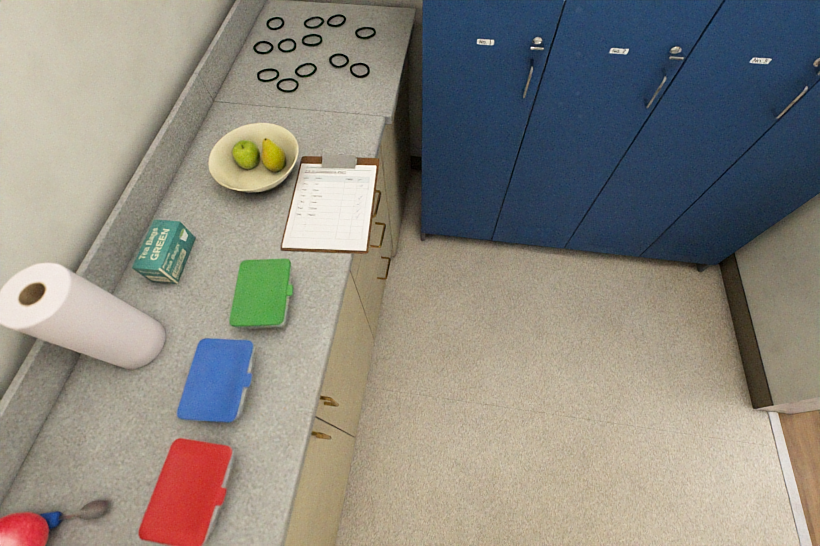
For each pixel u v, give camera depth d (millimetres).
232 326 915
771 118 1142
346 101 1246
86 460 793
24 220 780
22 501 763
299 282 962
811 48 962
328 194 1075
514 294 1911
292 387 849
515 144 1367
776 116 1096
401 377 1744
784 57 990
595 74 1101
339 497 1358
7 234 753
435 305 1895
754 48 981
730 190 1412
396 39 1382
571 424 1641
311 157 1140
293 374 862
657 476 1548
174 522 687
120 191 997
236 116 1227
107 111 934
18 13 728
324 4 1488
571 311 1865
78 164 878
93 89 892
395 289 1938
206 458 732
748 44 975
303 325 912
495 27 1027
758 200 1436
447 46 1091
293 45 1380
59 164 836
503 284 1936
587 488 1535
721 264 1943
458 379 1735
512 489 1539
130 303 947
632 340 1796
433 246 2043
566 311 1866
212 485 710
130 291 962
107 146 945
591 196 1546
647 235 1715
